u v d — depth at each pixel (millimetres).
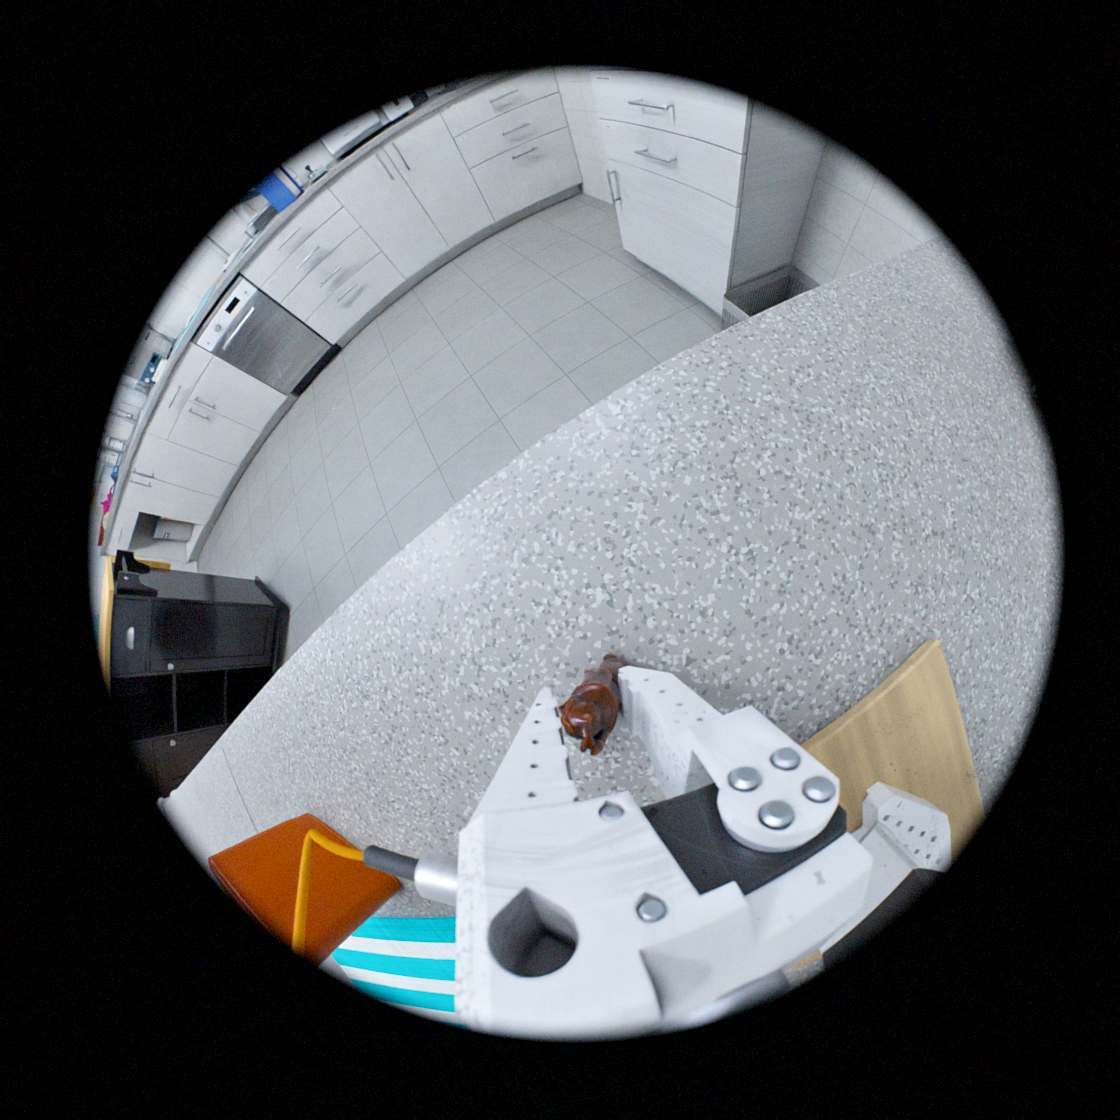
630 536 153
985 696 92
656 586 147
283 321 1149
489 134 845
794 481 138
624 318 1179
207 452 1353
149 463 1037
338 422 1481
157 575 778
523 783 64
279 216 706
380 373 1456
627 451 158
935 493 117
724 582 141
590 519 158
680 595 144
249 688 1343
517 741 81
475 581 166
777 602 134
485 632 161
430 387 1341
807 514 135
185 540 1753
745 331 153
